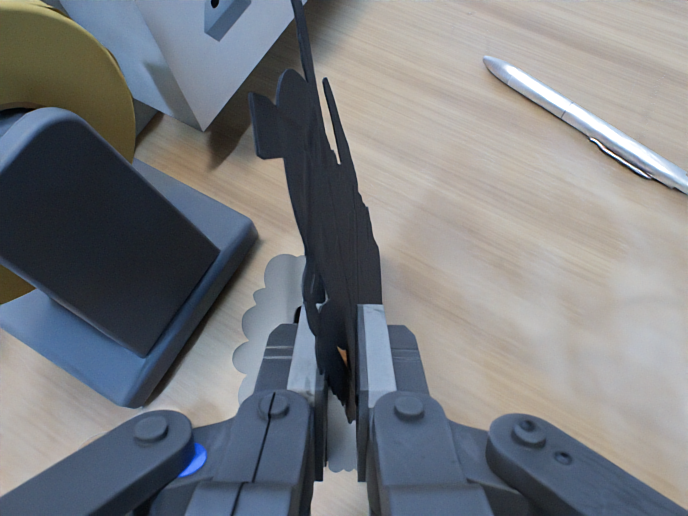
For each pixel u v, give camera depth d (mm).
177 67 218
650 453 222
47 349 227
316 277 98
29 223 133
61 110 129
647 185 270
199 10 214
